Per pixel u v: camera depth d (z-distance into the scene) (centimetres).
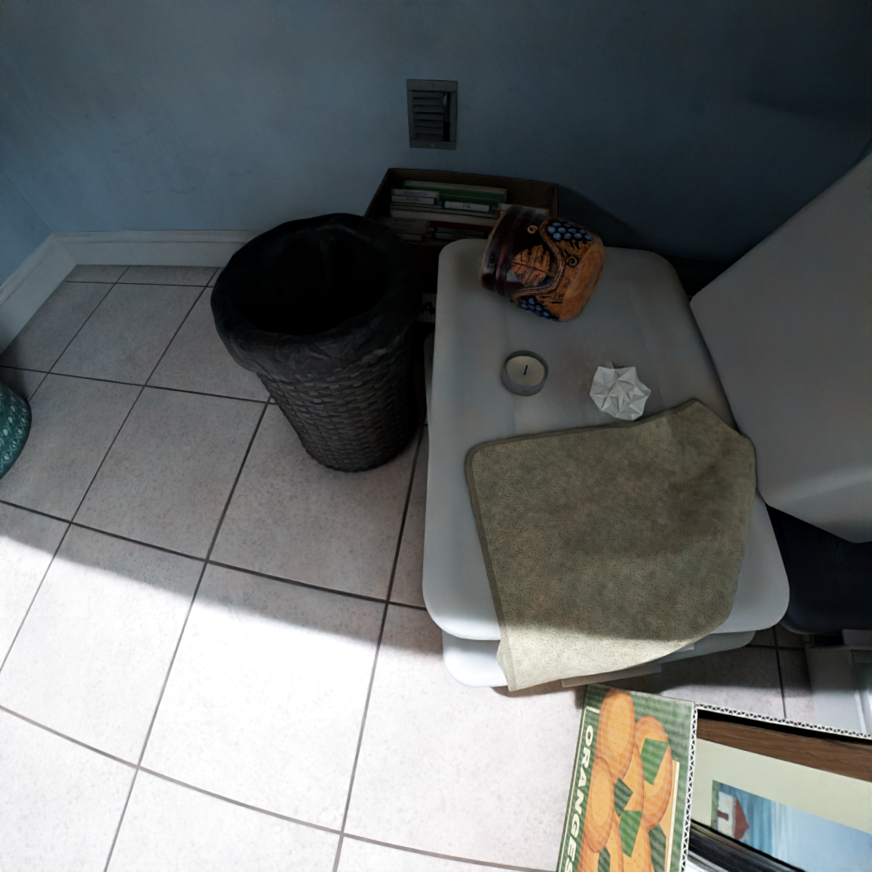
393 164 71.1
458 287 40.6
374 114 63.4
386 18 50.6
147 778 45.8
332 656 54.7
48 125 68.8
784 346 28.3
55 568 60.2
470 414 33.7
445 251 43.7
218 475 69.1
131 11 51.4
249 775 46.6
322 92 61.0
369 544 63.0
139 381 80.2
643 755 32.3
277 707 51.1
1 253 82.9
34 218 89.2
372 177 74.0
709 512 26.5
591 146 62.0
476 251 43.9
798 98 48.3
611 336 37.9
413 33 52.0
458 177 69.4
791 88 47.5
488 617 25.4
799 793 31.4
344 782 46.5
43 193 84.0
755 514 28.2
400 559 61.8
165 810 44.0
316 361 41.0
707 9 42.8
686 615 23.8
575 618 24.0
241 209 83.9
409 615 57.6
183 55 57.0
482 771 47.1
